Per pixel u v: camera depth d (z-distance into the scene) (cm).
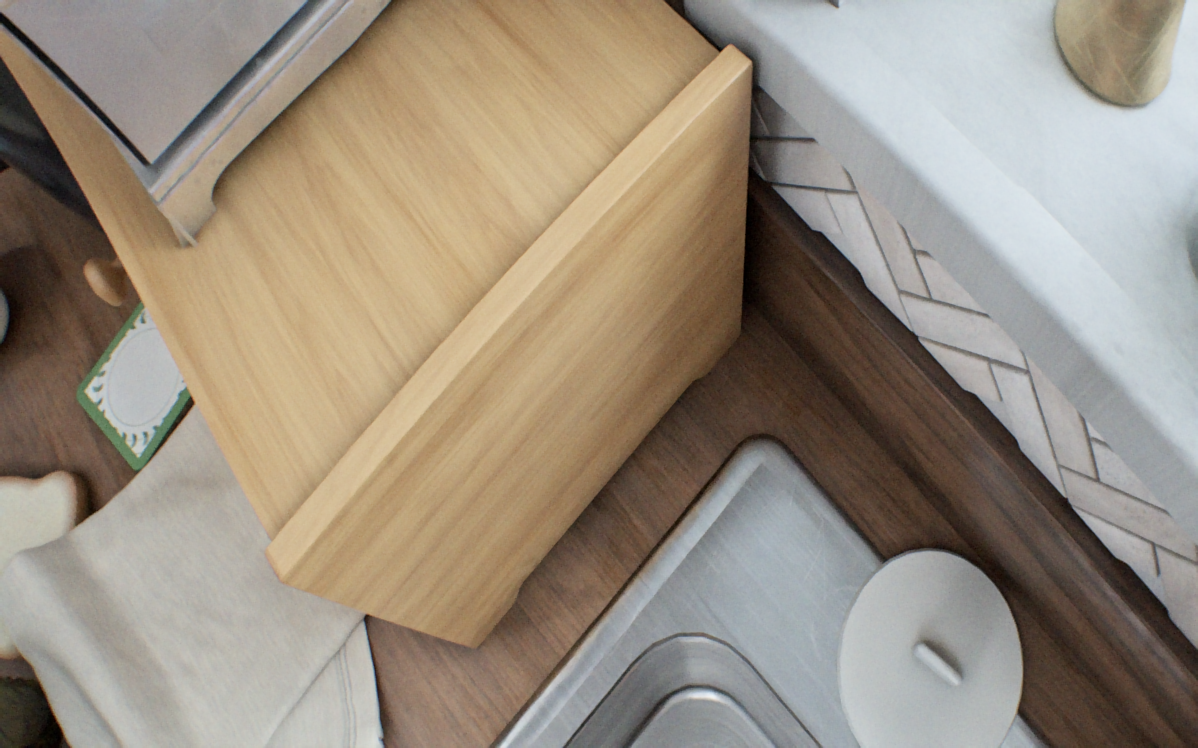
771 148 39.1
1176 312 25.8
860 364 44.0
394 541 29.0
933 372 39.0
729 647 45.7
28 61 31.4
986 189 27.0
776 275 45.6
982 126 27.8
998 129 27.7
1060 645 45.3
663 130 28.7
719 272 41.1
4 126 40.0
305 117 30.4
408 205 29.1
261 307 27.8
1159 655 36.0
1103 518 35.0
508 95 30.6
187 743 41.8
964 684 44.3
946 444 41.4
